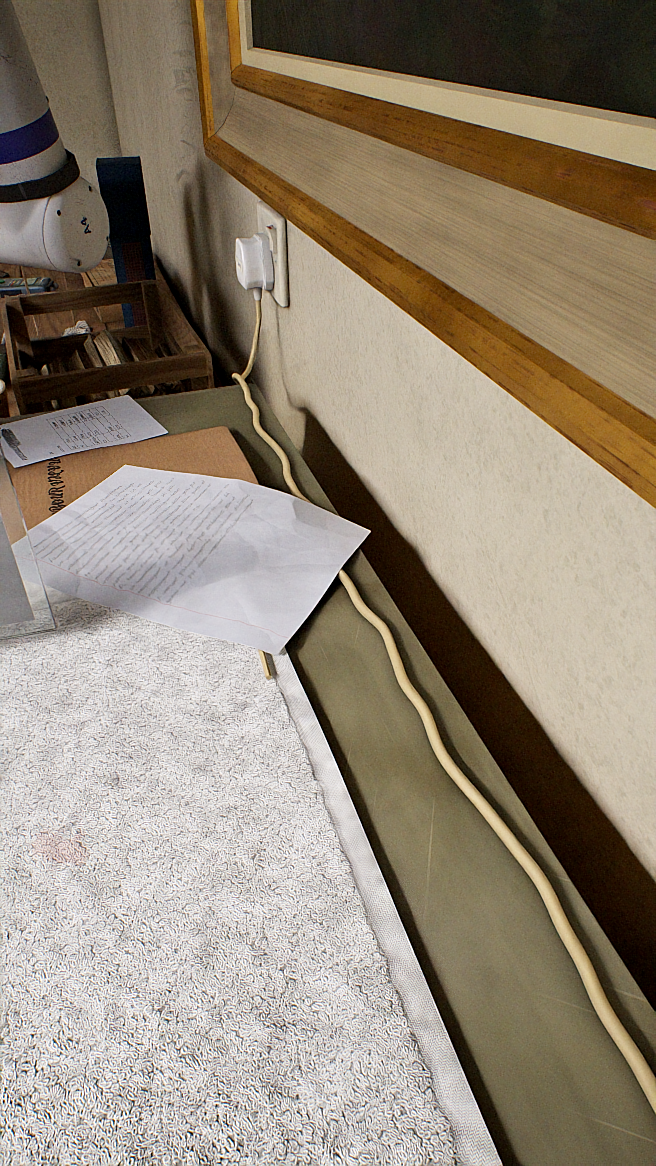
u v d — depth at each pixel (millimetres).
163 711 383
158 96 1307
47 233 797
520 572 422
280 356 849
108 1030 264
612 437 239
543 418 274
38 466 587
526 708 449
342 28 459
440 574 533
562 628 392
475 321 312
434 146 346
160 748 363
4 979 279
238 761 357
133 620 439
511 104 302
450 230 349
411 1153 235
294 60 535
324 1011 268
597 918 418
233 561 477
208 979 277
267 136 602
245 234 893
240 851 319
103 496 547
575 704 395
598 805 393
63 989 276
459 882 312
